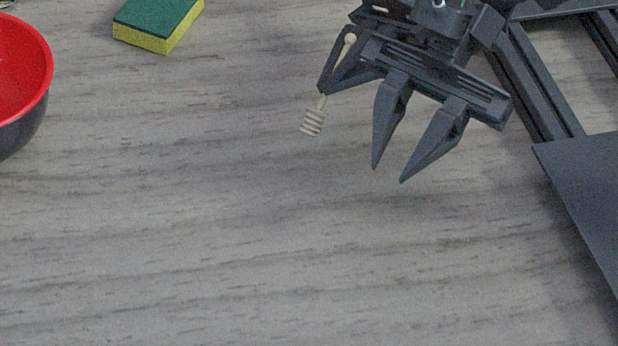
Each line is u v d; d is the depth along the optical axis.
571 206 1.371
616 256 1.327
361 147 1.480
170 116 1.496
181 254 1.356
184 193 1.415
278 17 1.628
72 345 1.267
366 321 1.311
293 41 1.599
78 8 1.618
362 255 1.370
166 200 1.406
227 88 1.534
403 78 1.297
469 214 1.419
